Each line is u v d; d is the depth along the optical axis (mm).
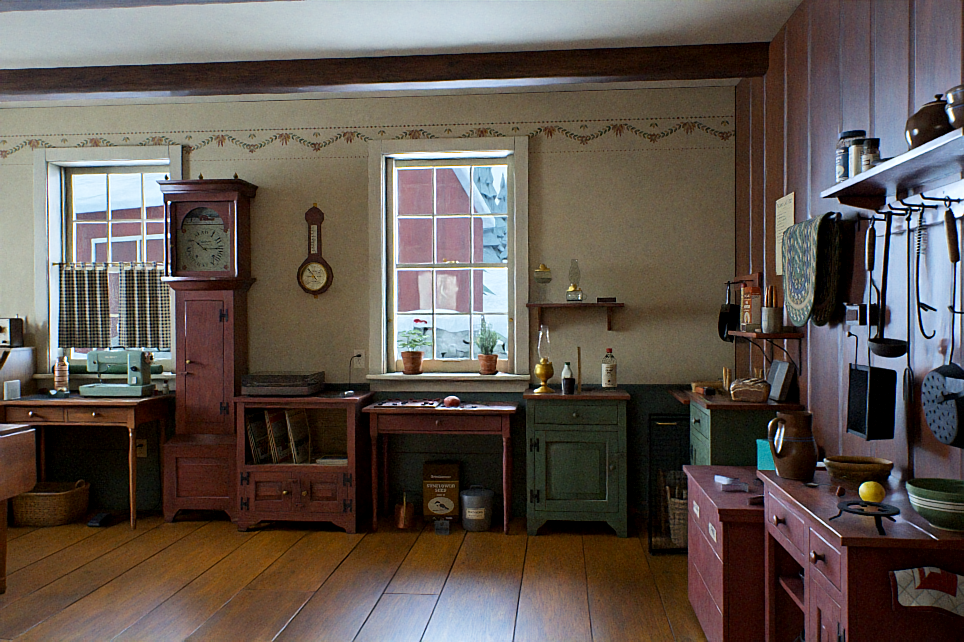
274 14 3635
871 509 2118
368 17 3674
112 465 5217
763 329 3519
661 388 4860
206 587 3711
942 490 2026
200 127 5139
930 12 2285
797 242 3139
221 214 4854
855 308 2682
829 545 2004
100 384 5008
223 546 4364
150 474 5192
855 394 2557
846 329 2950
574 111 4903
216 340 4880
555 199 4919
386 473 4932
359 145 5038
